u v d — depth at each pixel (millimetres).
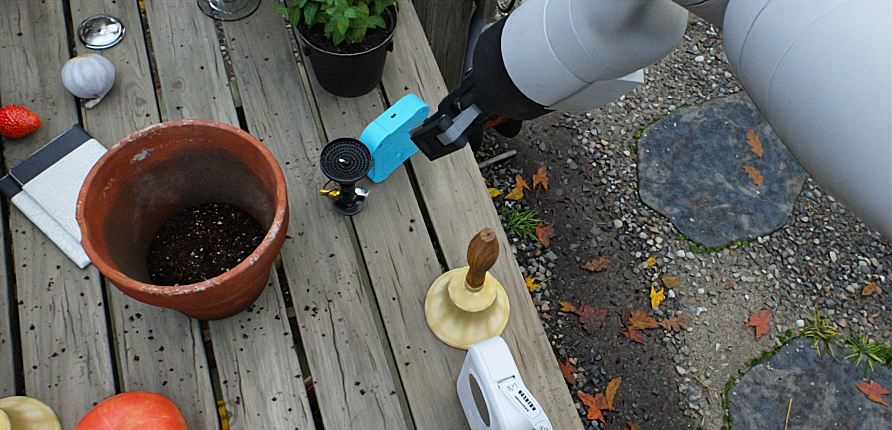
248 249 669
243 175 651
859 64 233
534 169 1759
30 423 594
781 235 1765
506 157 1747
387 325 698
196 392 646
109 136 754
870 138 216
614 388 1521
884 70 224
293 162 769
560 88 472
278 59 829
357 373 672
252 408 646
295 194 751
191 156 640
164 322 671
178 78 799
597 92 475
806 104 248
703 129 1880
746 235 1745
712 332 1615
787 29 265
